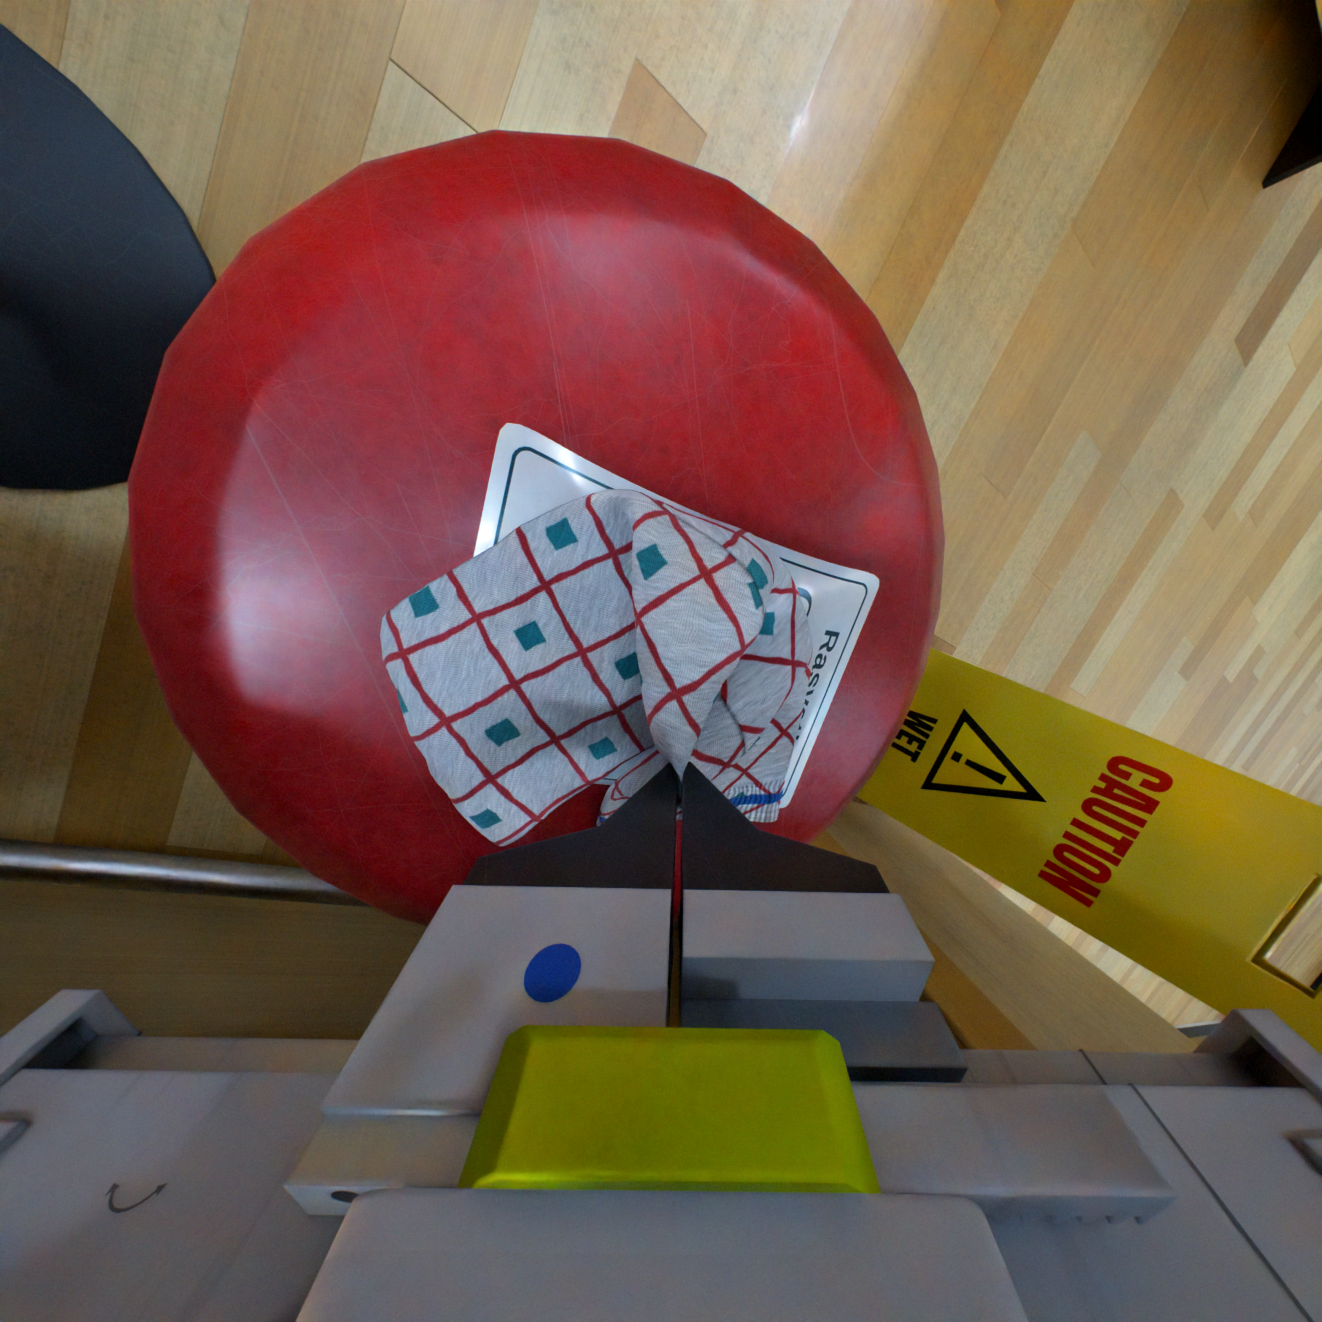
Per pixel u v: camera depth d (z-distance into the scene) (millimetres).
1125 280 754
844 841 685
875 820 876
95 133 347
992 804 552
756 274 145
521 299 126
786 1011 62
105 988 409
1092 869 472
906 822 627
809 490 177
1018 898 1376
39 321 360
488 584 133
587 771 159
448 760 138
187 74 358
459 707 136
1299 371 1008
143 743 488
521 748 147
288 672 135
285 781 145
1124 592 1047
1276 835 387
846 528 189
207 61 360
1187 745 1448
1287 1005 367
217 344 115
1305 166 748
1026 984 510
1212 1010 2932
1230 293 851
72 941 429
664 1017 53
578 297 131
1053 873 496
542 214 122
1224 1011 391
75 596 433
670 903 67
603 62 442
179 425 117
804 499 178
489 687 138
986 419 746
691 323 143
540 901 67
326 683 140
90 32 337
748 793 193
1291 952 3248
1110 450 875
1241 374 940
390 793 158
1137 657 1162
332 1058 60
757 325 150
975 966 496
